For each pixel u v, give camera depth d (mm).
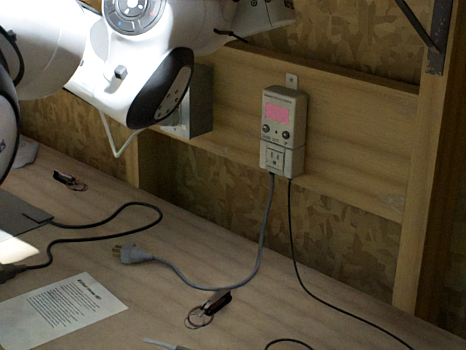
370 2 1066
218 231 1272
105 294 1083
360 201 1096
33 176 1463
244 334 1003
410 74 1054
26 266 1120
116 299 1072
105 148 1622
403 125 1009
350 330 1018
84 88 806
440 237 1049
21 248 1200
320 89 1089
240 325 1022
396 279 1060
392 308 1070
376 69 1090
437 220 1023
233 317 1039
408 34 1038
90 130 1643
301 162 1141
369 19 1075
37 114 1778
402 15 1037
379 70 1087
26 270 1119
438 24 903
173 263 1170
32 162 1511
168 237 1248
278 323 1028
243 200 1365
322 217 1244
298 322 1032
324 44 1142
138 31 735
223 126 1252
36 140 1815
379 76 1056
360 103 1048
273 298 1086
